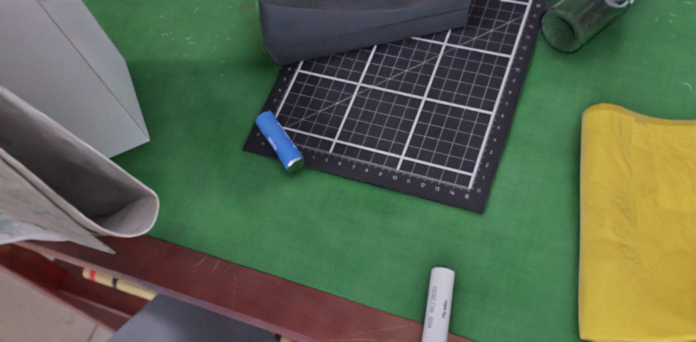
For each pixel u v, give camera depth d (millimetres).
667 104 459
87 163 377
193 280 452
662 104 460
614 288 389
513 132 467
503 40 501
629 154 429
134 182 363
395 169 465
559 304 408
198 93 525
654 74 471
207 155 497
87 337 1331
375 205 457
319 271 441
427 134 474
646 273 397
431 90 490
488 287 420
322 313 428
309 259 446
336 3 481
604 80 475
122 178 373
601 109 436
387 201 457
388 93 495
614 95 468
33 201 352
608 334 382
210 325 635
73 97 444
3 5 371
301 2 476
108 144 494
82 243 393
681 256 404
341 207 460
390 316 421
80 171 399
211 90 524
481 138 466
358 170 469
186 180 490
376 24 491
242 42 542
